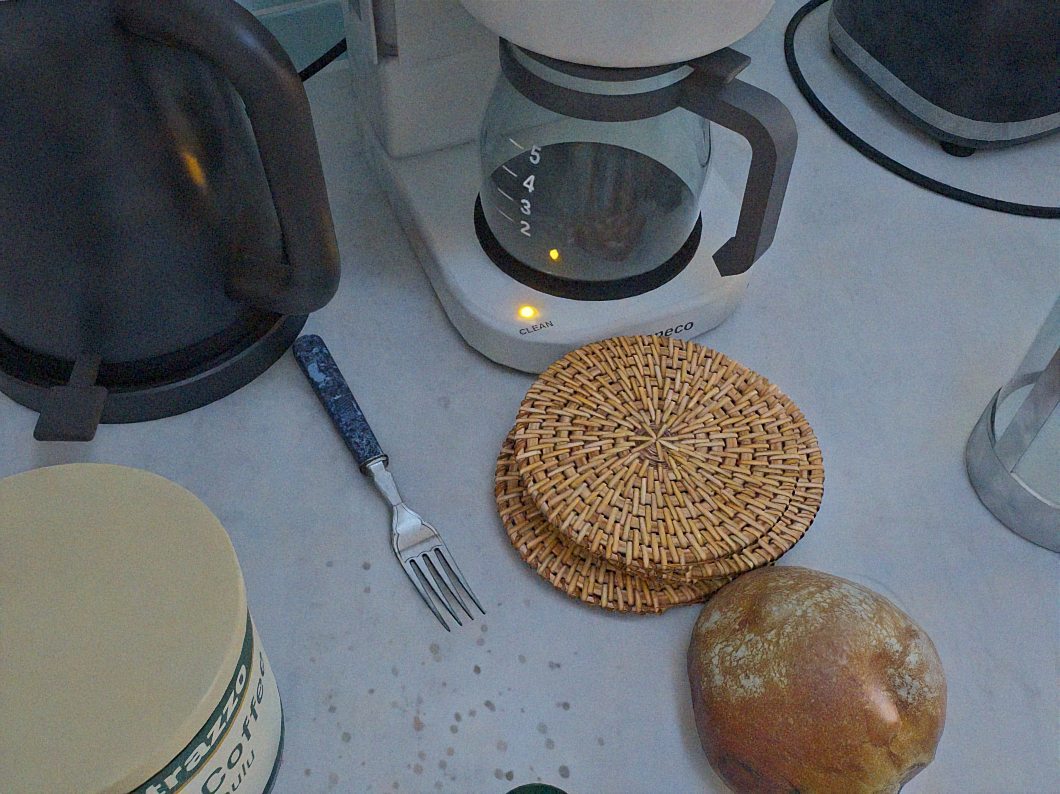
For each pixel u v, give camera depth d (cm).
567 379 50.2
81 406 47.9
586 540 44.8
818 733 38.3
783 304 59.0
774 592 41.6
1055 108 64.9
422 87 56.7
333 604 46.7
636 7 39.6
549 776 42.3
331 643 45.5
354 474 51.0
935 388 55.5
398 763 42.4
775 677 39.2
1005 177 66.4
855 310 58.8
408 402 53.8
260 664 38.1
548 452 47.5
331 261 46.5
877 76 68.5
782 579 42.2
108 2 40.0
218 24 38.6
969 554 49.3
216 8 38.7
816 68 73.1
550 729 43.5
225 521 49.1
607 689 44.6
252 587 47.1
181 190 46.3
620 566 45.6
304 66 70.4
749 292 59.5
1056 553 49.5
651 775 42.4
